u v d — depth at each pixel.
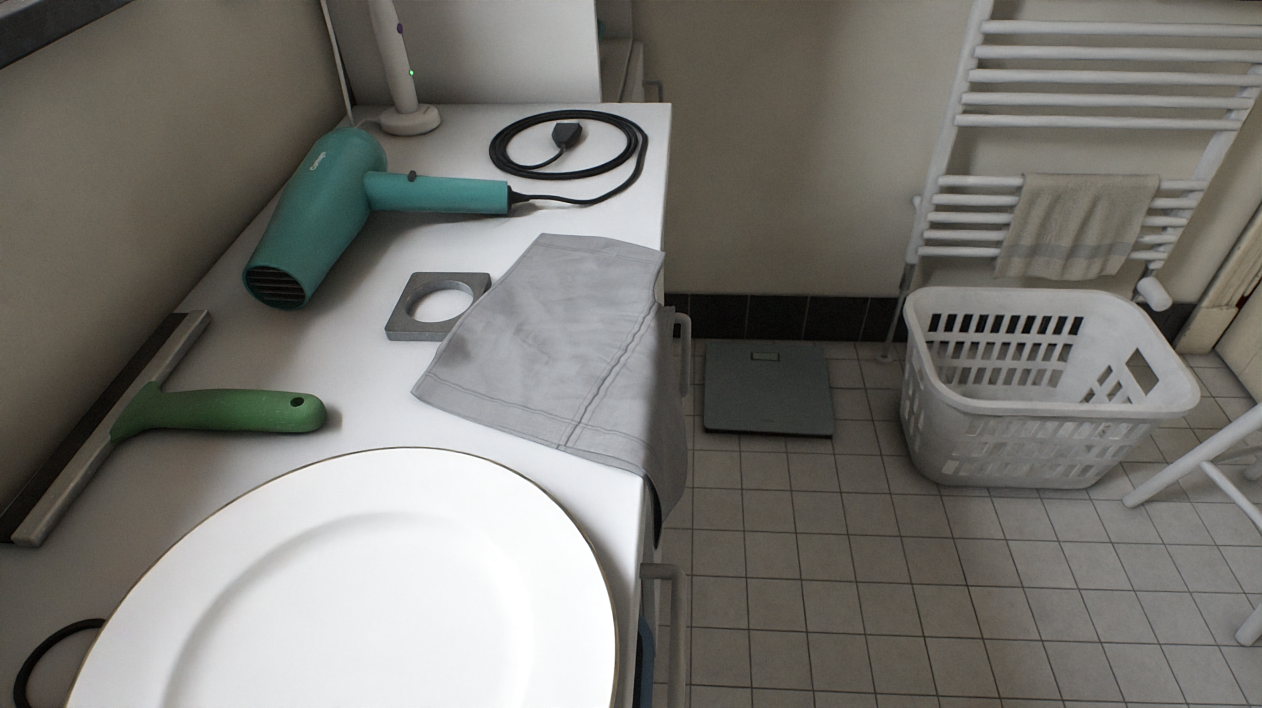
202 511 0.433
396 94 0.806
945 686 1.165
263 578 0.383
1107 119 1.283
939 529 1.391
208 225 0.643
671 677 0.428
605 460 0.451
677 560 1.359
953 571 1.322
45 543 0.418
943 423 1.329
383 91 0.888
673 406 0.526
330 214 0.594
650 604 1.020
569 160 0.764
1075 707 1.130
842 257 1.643
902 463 1.516
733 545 1.380
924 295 1.477
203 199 0.635
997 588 1.292
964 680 1.171
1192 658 1.180
